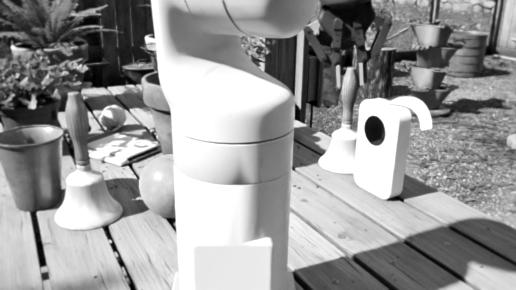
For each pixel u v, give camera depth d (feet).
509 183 8.889
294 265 1.678
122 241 1.804
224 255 1.158
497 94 15.940
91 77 15.409
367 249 1.784
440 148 10.732
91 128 2.870
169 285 1.555
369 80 14.830
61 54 3.234
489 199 8.286
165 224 1.934
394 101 2.092
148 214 2.011
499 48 24.078
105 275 1.598
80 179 1.884
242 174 1.090
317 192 2.248
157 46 1.064
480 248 1.800
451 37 18.430
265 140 1.083
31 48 3.530
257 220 1.144
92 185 1.889
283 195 1.182
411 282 1.593
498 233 1.909
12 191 1.983
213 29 1.073
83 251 1.732
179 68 1.069
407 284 1.582
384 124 2.081
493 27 23.878
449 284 1.584
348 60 20.219
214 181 1.098
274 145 1.104
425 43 12.808
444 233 1.904
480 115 13.415
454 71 18.571
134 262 1.674
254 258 1.164
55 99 2.450
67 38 3.386
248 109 1.046
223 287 1.190
